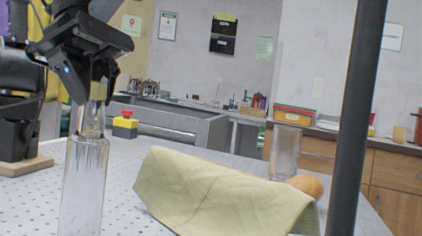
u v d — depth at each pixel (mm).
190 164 689
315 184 882
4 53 781
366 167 2244
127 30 5542
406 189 2208
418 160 2191
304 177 893
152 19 5459
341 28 2640
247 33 5214
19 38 810
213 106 4744
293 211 621
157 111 1672
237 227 646
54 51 487
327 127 2275
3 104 803
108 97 544
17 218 602
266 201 644
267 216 637
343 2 2631
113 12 537
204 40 5332
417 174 2195
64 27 483
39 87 814
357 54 258
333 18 2647
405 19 2564
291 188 641
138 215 694
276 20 5134
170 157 701
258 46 5191
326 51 2664
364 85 256
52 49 497
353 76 259
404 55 2573
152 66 5492
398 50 2577
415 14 2551
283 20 2711
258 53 5195
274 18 5138
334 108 2668
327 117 2535
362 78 256
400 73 2581
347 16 2630
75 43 502
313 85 2683
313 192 874
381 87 2606
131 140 1401
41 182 784
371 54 255
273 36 5148
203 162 696
